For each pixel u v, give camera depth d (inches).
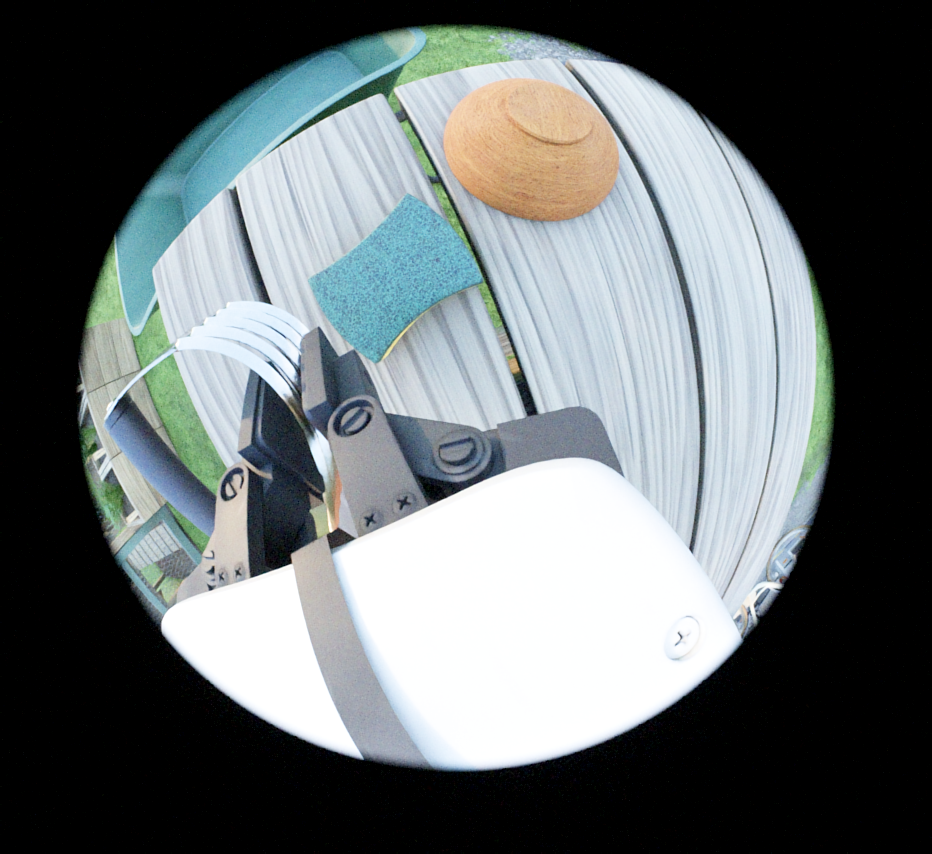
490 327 7.75
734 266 6.56
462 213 6.83
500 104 4.24
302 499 2.78
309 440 3.12
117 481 30.62
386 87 10.66
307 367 2.85
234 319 2.97
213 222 6.60
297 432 3.34
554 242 6.95
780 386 7.77
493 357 7.98
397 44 8.10
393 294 6.50
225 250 6.97
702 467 9.22
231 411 8.70
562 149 4.56
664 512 9.62
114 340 31.52
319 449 3.25
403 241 6.12
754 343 7.34
